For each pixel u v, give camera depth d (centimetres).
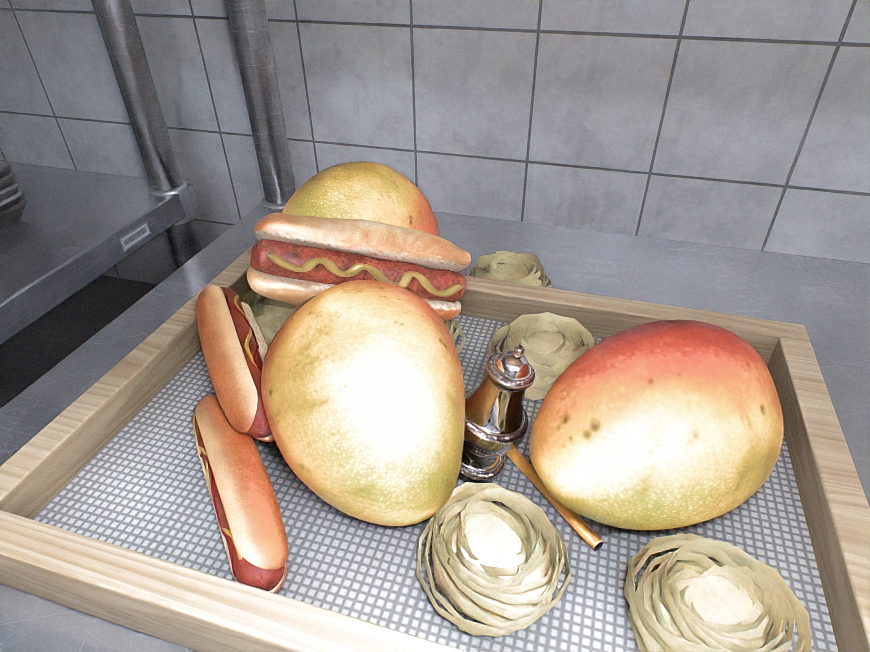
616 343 31.2
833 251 69.1
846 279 59.7
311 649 26.5
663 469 27.1
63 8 79.7
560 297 49.5
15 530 31.6
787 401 41.0
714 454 27.2
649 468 27.2
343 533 34.6
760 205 68.4
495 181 76.2
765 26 58.3
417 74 71.1
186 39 77.2
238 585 29.0
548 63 66.1
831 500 32.6
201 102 82.1
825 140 62.6
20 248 66.9
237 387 34.9
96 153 93.0
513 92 69.1
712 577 29.2
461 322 51.6
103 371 49.2
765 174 66.3
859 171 63.4
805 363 42.2
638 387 28.2
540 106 69.1
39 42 84.0
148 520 35.4
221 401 35.1
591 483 28.3
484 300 51.0
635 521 28.9
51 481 36.6
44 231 70.3
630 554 33.3
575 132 69.7
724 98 63.1
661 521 28.8
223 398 34.9
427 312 33.4
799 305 56.0
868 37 56.5
